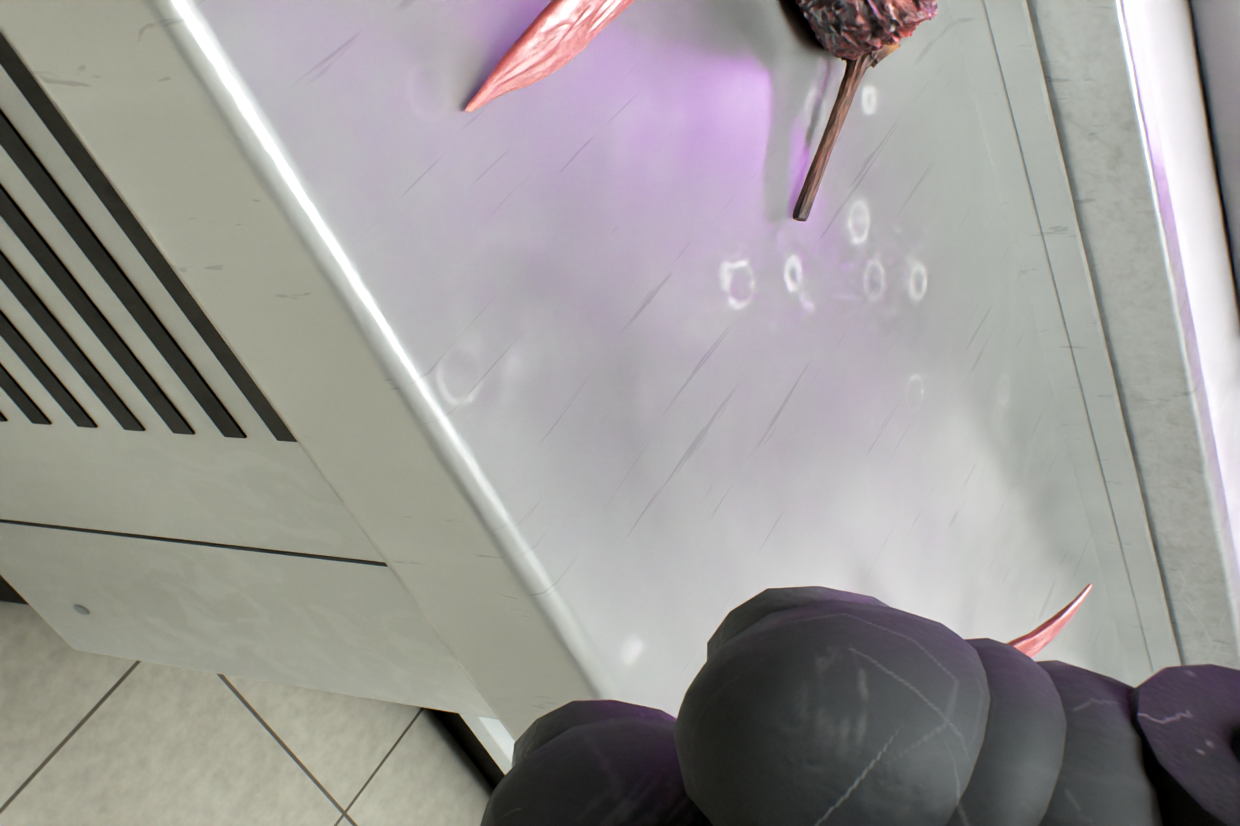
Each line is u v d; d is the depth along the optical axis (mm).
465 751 1539
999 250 421
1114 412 464
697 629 298
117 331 718
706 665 61
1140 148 399
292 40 202
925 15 311
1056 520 477
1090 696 59
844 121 337
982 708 57
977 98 399
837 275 339
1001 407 430
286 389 238
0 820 1104
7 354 772
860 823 55
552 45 236
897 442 372
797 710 56
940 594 401
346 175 211
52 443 826
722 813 58
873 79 348
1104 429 470
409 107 221
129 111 202
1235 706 61
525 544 251
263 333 229
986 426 421
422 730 1485
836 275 339
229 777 1283
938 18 377
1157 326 440
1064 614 399
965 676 57
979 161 405
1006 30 381
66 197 654
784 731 56
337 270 213
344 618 853
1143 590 520
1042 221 420
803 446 331
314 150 206
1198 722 59
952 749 55
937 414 392
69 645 1143
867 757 55
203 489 802
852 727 55
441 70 226
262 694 1308
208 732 1261
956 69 388
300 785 1352
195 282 226
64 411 794
